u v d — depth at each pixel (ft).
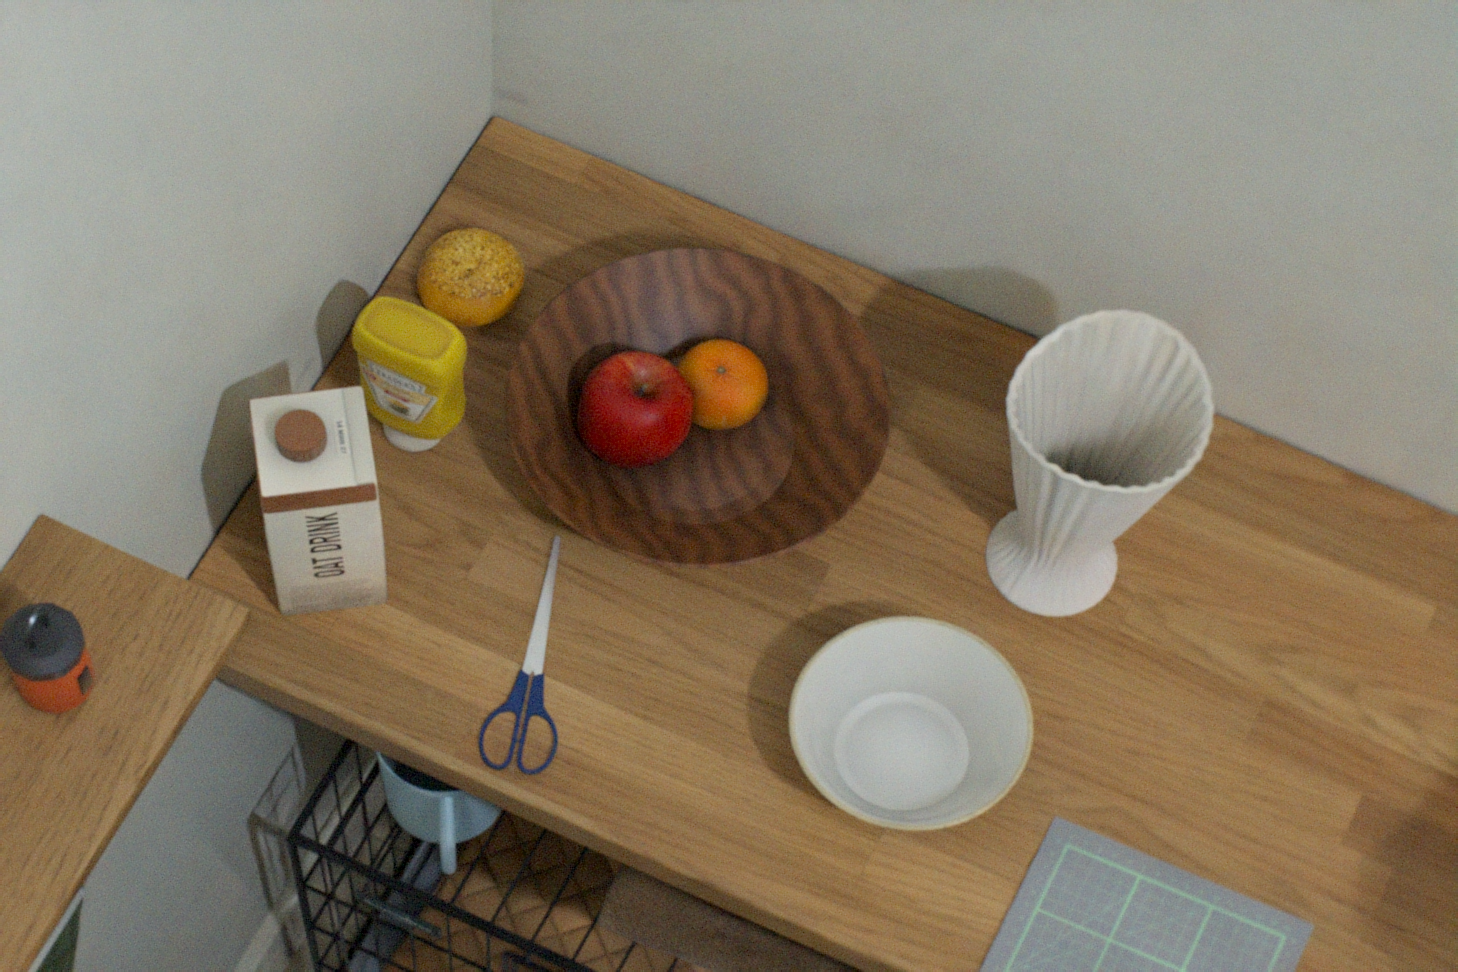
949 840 6.620
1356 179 6.071
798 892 6.570
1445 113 5.756
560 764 6.702
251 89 5.853
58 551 5.817
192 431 6.480
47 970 6.541
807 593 6.880
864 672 6.686
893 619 6.613
